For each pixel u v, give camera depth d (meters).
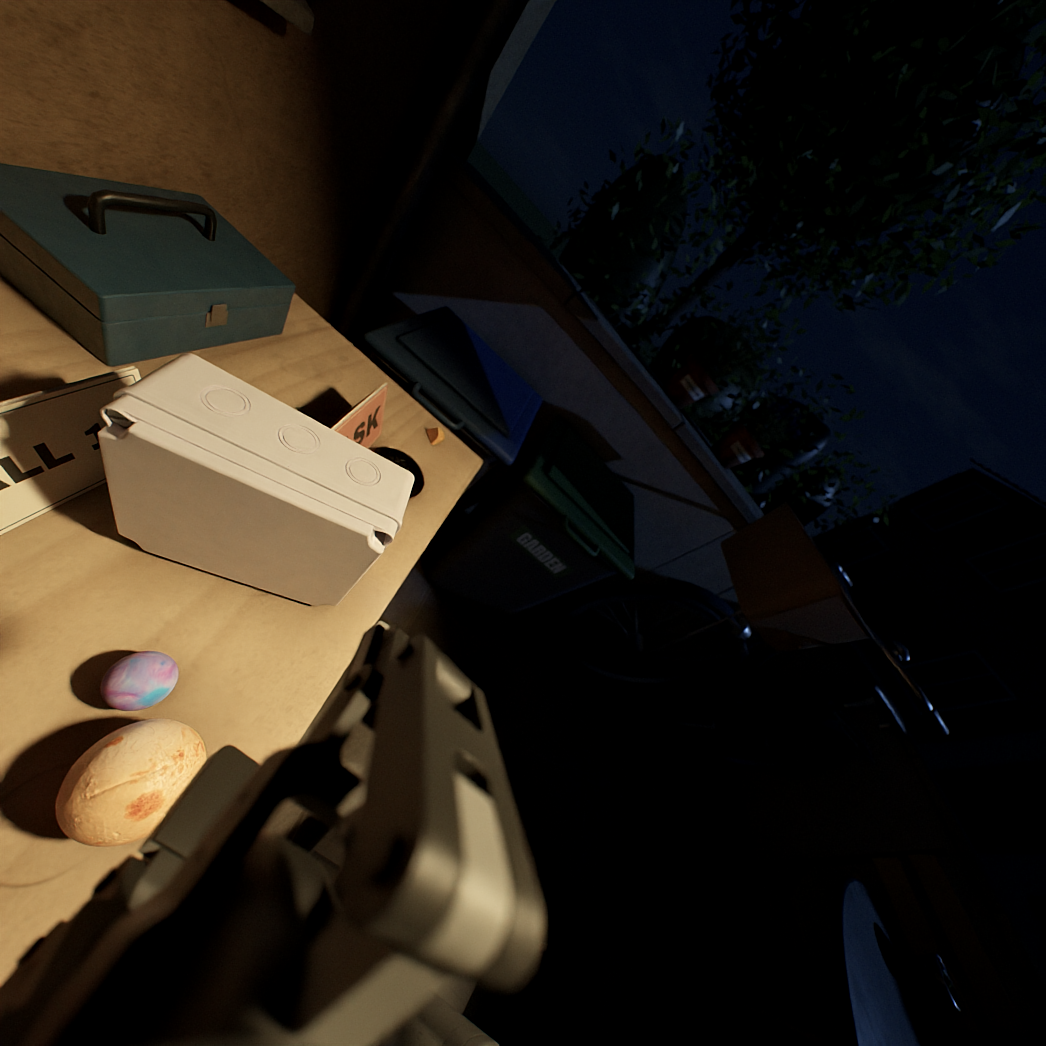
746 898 1.434
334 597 0.277
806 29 2.483
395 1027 0.387
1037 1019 0.817
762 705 1.950
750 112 3.268
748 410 2.360
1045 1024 0.803
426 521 0.435
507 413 0.826
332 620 0.300
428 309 1.013
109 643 0.196
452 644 1.133
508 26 0.542
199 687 0.216
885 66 2.608
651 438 1.110
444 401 0.696
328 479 0.210
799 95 3.232
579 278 1.760
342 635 0.299
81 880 0.146
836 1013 0.809
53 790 0.154
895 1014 0.547
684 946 1.094
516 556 0.970
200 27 0.316
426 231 0.883
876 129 2.904
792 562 0.820
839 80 2.900
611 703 1.511
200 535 0.212
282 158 0.502
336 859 0.522
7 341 0.225
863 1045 0.442
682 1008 0.891
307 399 0.400
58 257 0.215
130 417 0.152
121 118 0.320
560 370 1.043
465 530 1.077
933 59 2.241
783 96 3.368
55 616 0.185
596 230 1.759
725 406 2.060
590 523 0.854
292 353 0.418
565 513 0.806
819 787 1.584
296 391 0.395
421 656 0.073
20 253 0.219
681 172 1.657
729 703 1.489
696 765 1.704
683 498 1.218
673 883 1.211
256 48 0.369
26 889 0.134
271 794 0.055
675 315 5.150
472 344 0.895
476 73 0.582
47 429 0.185
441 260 0.921
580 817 1.106
